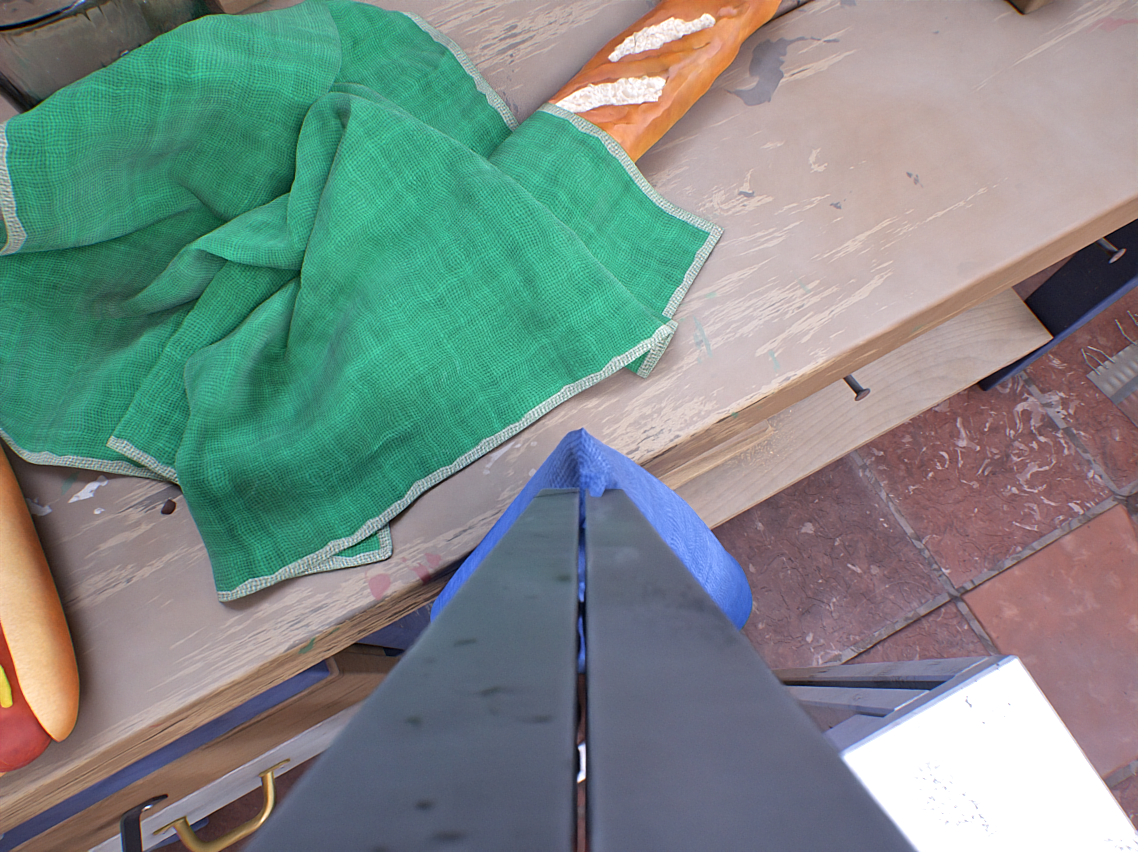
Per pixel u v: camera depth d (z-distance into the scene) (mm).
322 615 258
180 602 262
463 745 53
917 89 309
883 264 286
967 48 314
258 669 255
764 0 302
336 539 262
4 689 228
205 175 282
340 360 259
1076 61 309
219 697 261
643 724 55
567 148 276
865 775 234
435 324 262
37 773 248
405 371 260
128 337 288
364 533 262
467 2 336
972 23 317
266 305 264
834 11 323
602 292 264
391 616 284
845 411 976
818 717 353
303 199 260
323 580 262
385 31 325
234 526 253
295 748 652
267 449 252
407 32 329
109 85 237
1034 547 1108
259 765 632
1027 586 1090
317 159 264
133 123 250
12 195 239
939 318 306
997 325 1000
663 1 302
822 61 316
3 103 334
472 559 229
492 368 274
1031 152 297
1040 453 1147
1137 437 1146
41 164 239
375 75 324
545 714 57
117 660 257
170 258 297
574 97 287
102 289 295
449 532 264
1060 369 1185
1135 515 1114
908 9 321
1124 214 307
